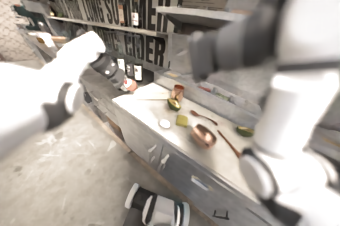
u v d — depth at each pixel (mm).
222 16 382
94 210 748
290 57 138
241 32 125
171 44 785
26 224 615
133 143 790
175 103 577
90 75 789
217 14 388
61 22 1784
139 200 693
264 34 109
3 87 117
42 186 785
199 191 532
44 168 885
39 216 656
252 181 170
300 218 112
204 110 654
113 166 1040
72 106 184
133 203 703
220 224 710
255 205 308
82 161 1009
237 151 422
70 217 689
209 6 556
